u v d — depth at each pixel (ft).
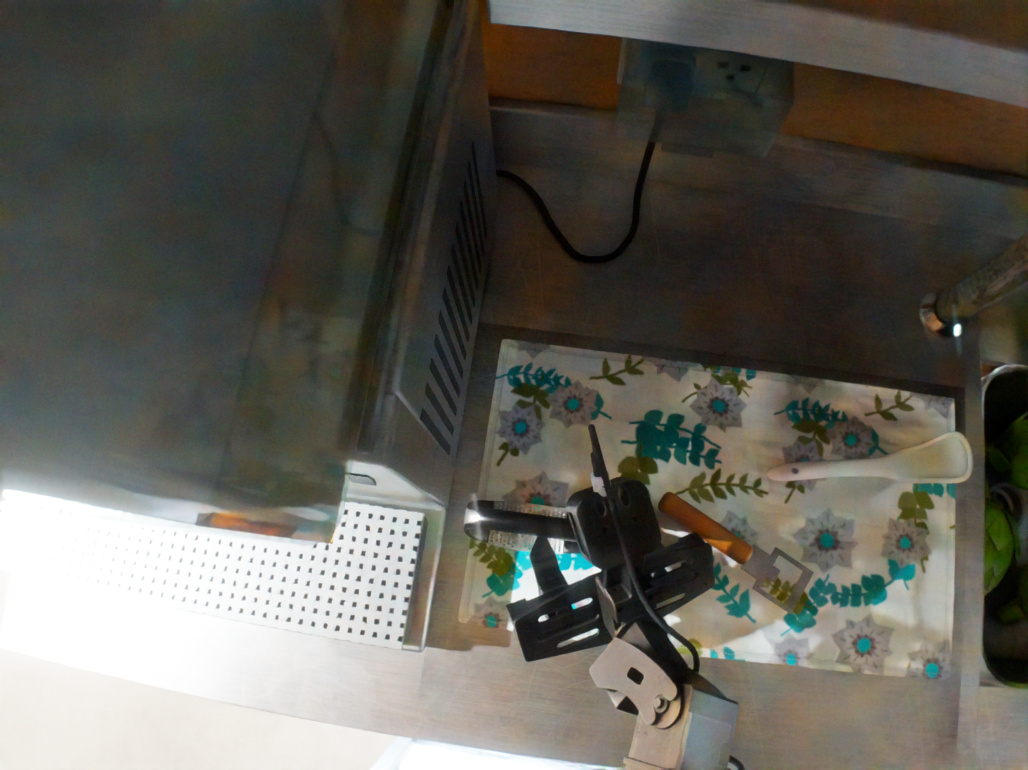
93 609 1.904
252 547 1.770
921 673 1.829
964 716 1.803
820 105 1.812
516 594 1.904
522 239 2.187
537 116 1.981
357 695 1.845
